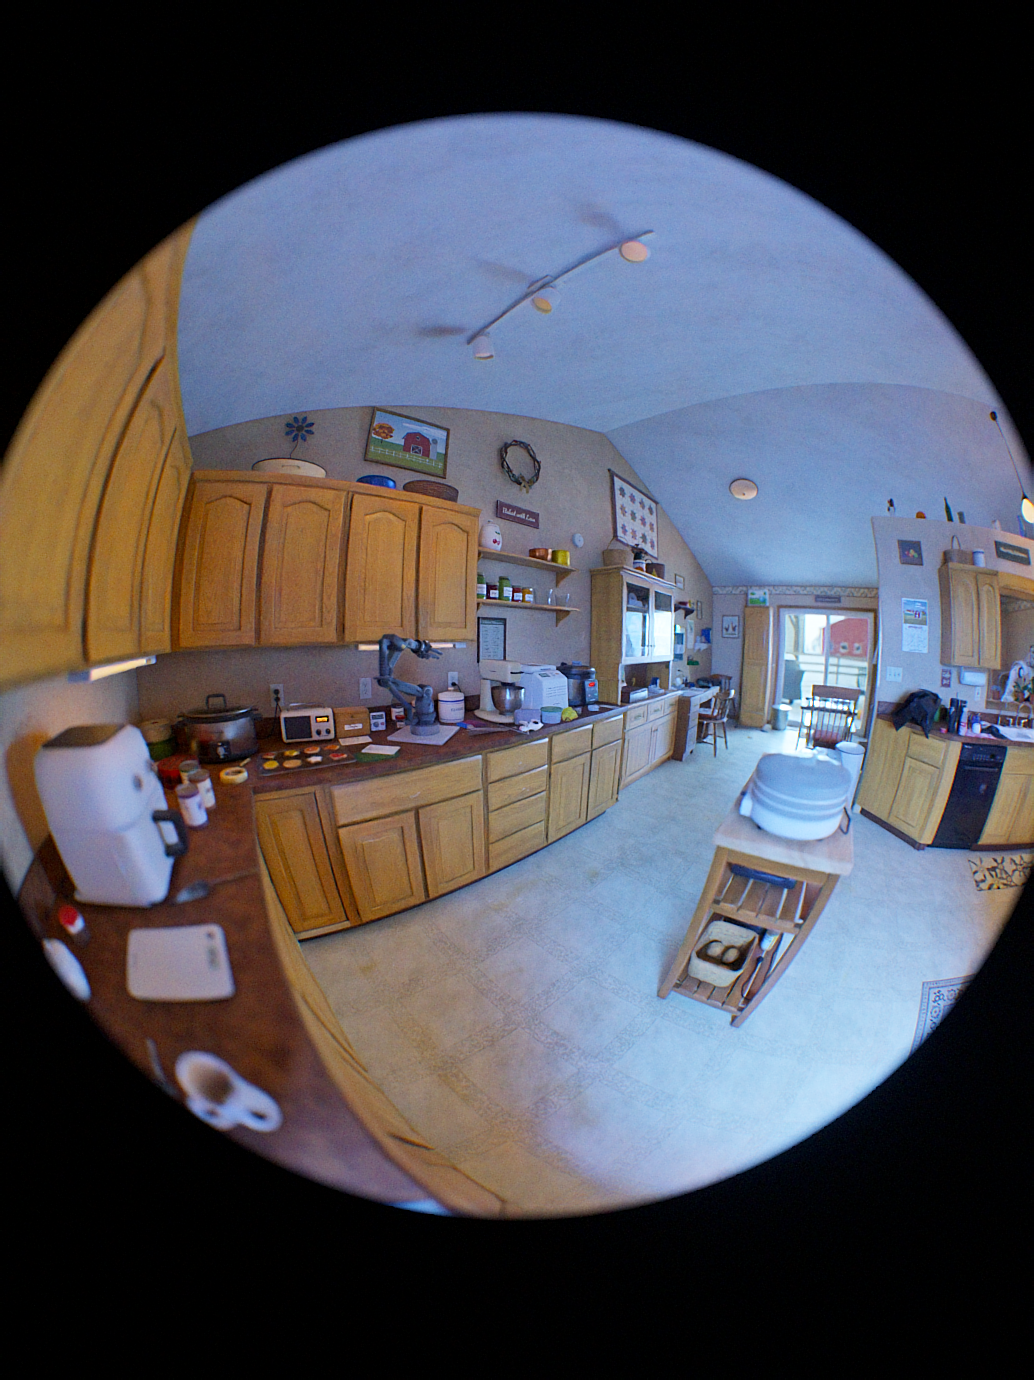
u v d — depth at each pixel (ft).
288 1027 0.645
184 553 2.885
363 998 2.754
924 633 4.437
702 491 11.478
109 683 2.124
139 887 0.825
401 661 6.386
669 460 10.557
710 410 7.598
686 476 11.032
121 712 2.424
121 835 0.822
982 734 2.128
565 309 3.322
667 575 13.873
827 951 2.424
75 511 0.513
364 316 2.578
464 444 6.791
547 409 7.659
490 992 3.201
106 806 0.786
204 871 1.463
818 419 5.631
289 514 3.846
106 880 0.636
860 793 5.840
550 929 4.509
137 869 0.853
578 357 4.982
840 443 5.847
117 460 0.792
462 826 5.093
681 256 1.723
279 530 3.795
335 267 1.459
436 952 3.896
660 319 3.483
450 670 7.139
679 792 9.420
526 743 5.990
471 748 5.071
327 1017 1.588
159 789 1.479
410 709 5.083
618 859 6.417
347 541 4.555
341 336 2.819
